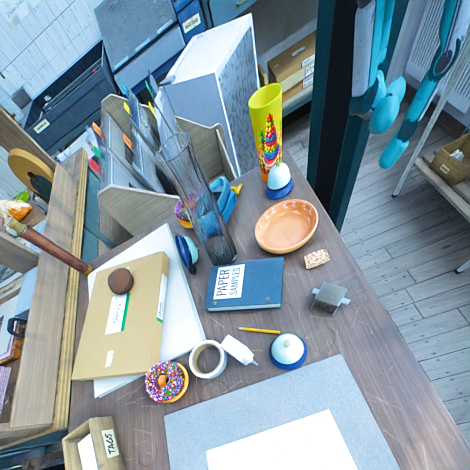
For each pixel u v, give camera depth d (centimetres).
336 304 29.9
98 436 35.8
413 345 104.6
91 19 131.1
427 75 14.4
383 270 120.5
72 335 57.1
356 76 14.4
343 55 47.7
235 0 110.6
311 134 65.6
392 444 25.5
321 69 52.0
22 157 63.6
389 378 27.6
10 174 189.0
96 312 47.2
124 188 54.5
